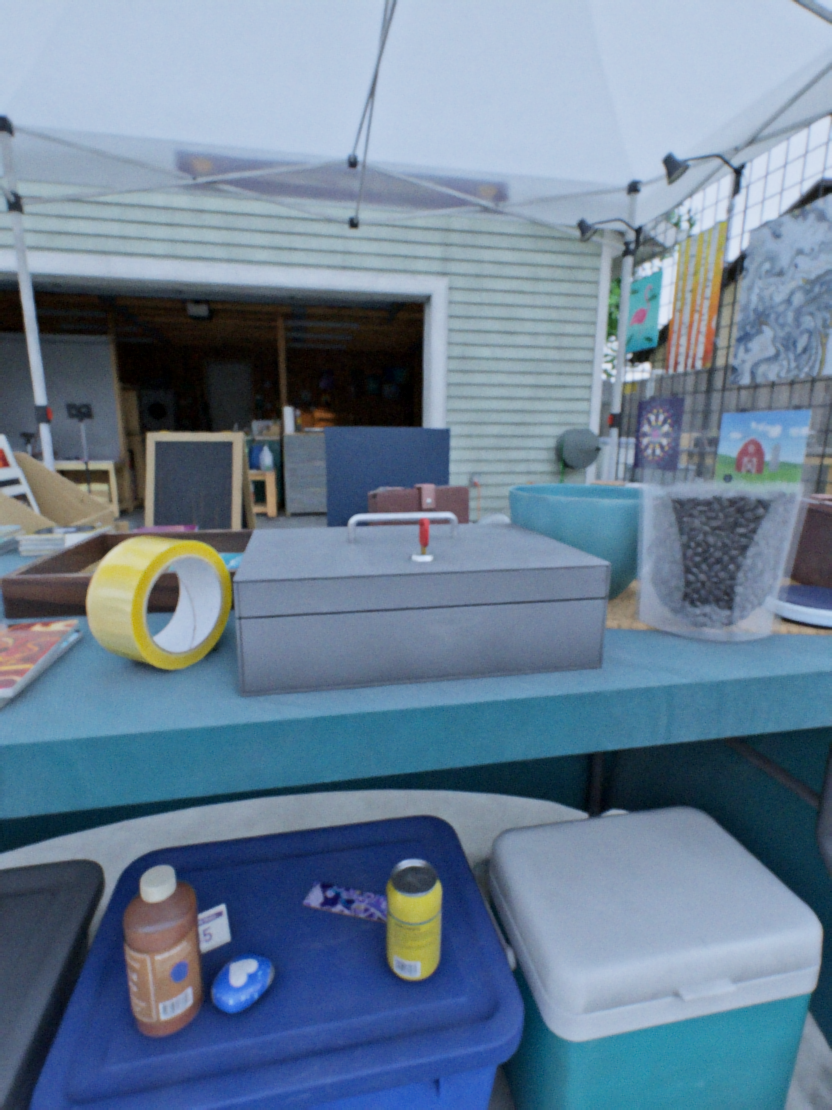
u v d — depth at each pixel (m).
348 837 0.905
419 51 2.068
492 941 0.716
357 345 11.653
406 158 2.552
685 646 0.518
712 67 1.987
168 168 2.413
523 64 2.160
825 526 0.648
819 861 0.838
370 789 1.232
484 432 5.248
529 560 0.456
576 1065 0.657
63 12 1.911
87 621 0.578
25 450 6.293
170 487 3.213
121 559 0.436
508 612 0.440
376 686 0.432
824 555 0.649
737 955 0.671
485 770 1.284
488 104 2.290
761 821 0.934
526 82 2.226
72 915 0.752
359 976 0.674
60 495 1.908
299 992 0.654
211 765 0.379
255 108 2.232
